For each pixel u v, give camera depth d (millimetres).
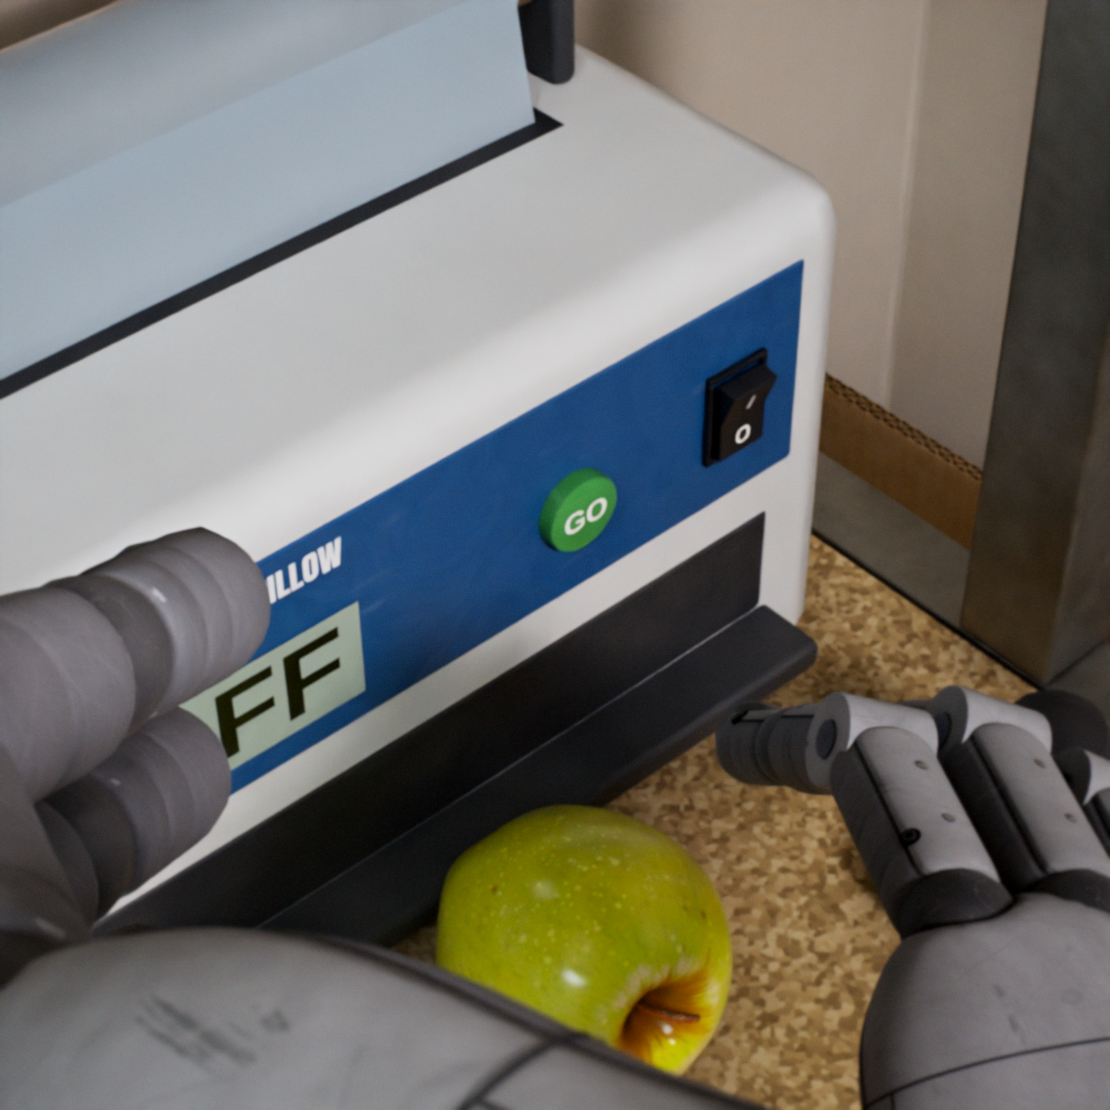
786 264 588
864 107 1041
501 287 559
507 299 556
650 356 568
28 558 492
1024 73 1001
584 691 625
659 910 543
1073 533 650
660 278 566
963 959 337
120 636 195
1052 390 630
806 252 591
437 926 578
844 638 710
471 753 605
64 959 121
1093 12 556
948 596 723
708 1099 107
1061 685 692
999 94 1019
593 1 888
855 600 722
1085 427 626
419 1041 109
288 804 565
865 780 378
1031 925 342
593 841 555
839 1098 584
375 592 544
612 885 543
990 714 401
